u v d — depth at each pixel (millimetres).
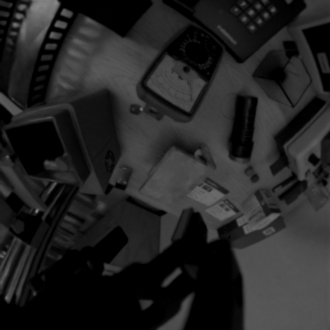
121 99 251
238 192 413
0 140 1049
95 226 1950
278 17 92
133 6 130
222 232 548
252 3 94
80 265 62
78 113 147
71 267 53
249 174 339
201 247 50
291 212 558
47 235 126
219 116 265
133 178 380
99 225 1761
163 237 1411
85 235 2302
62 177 183
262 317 249
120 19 142
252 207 404
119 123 282
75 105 140
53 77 212
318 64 119
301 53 142
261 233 445
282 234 532
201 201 436
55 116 116
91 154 186
